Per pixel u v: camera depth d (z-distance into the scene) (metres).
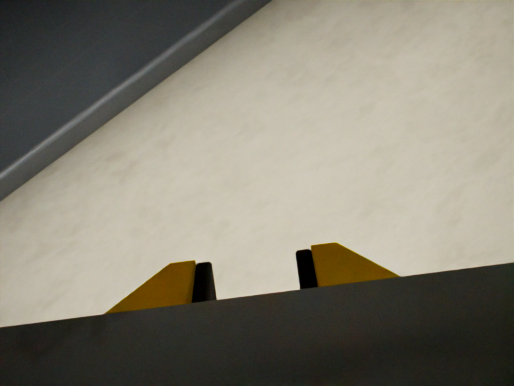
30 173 0.428
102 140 0.439
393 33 0.445
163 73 0.438
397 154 0.427
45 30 0.440
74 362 0.071
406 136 0.429
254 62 0.446
